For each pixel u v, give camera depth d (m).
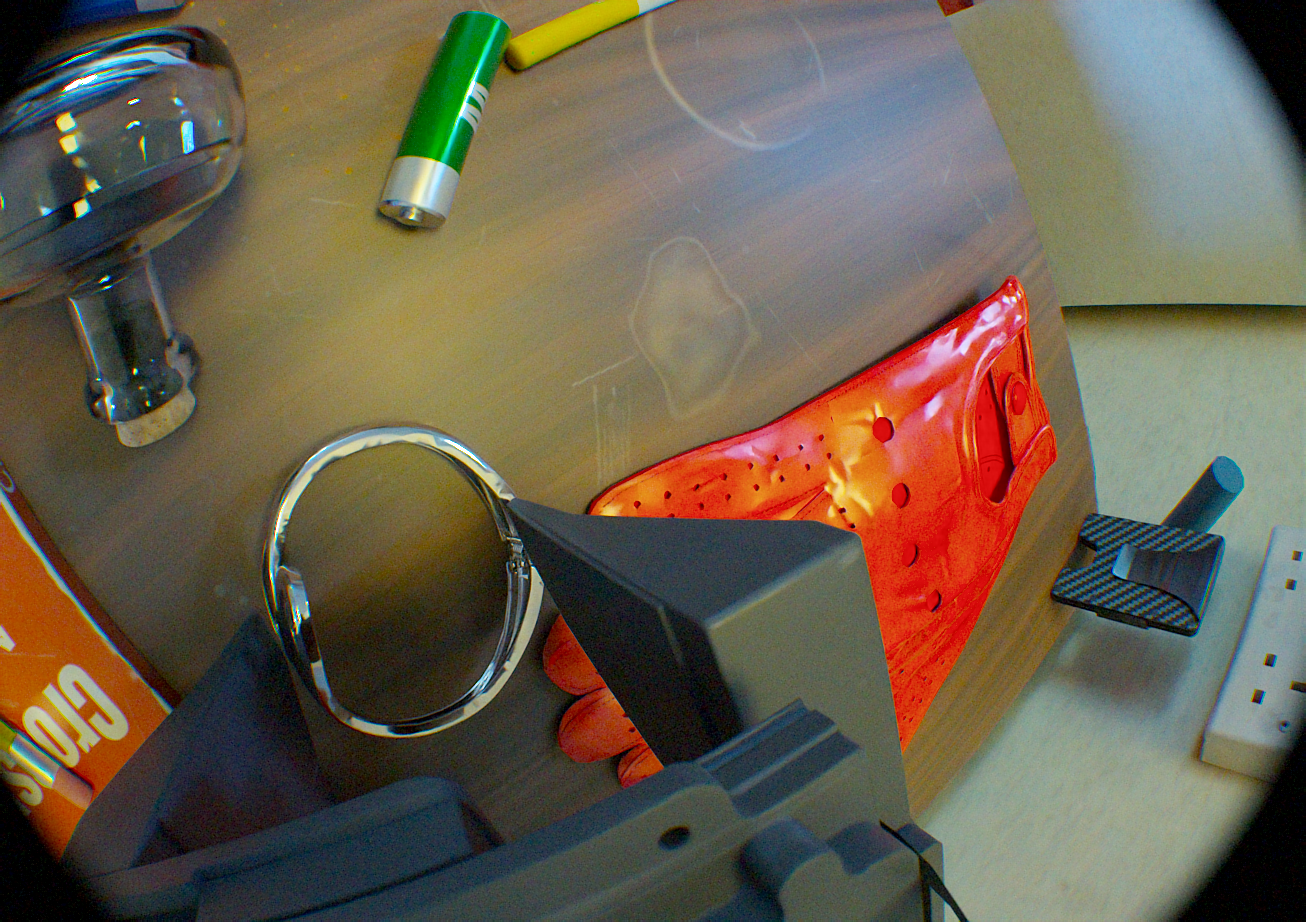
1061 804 0.218
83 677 0.090
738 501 0.163
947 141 0.204
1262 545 0.244
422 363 0.131
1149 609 0.217
